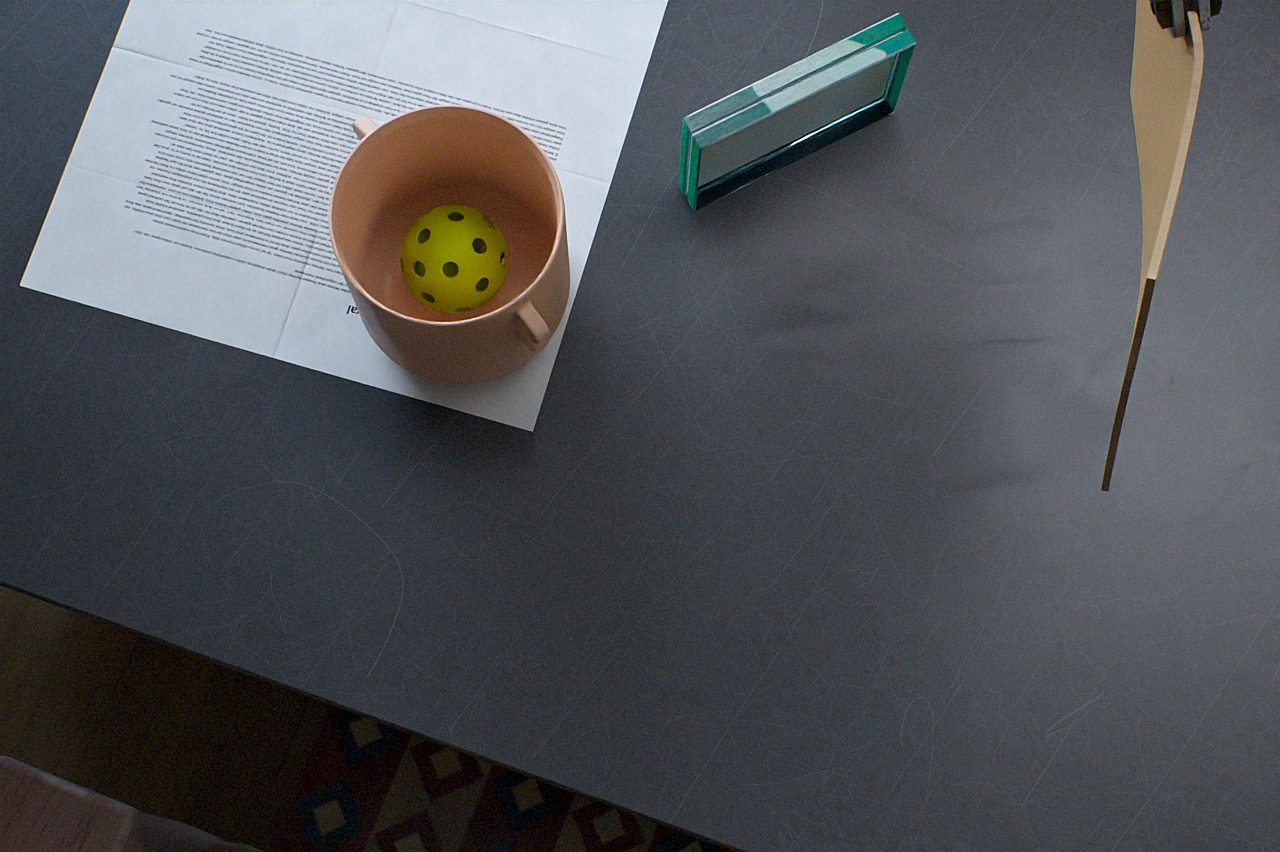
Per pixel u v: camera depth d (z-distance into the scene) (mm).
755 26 1438
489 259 1319
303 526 1344
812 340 1378
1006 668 1321
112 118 1418
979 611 1331
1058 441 1361
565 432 1361
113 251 1393
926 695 1316
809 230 1399
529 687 1317
